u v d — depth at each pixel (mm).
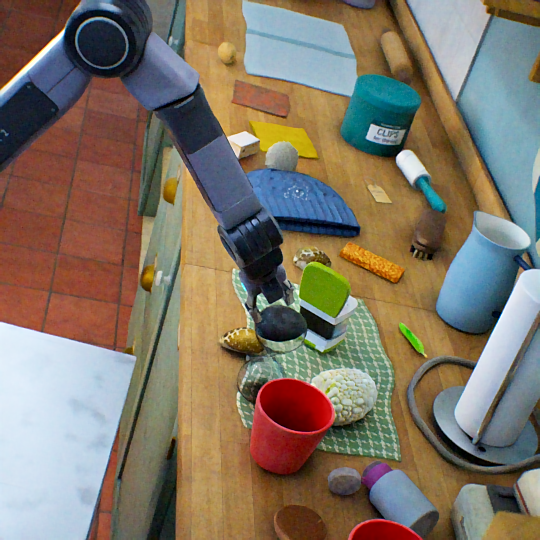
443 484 1490
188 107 1106
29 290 3071
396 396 1630
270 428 1361
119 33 1051
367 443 1516
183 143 1124
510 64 2302
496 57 2391
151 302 2359
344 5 3155
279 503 1371
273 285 1284
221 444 1433
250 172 2066
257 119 2323
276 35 2777
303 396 1442
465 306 1804
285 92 2490
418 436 1564
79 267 3232
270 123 2314
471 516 1352
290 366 1616
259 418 1373
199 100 1111
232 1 2912
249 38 2701
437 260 2021
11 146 1138
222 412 1488
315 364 1639
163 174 3077
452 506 1419
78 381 1611
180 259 2018
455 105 2557
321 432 1366
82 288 3148
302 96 2498
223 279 1766
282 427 1350
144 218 3343
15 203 3429
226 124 2260
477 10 2543
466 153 2393
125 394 1616
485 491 1387
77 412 1554
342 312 1638
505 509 1356
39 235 3315
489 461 1533
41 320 2972
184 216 1920
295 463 1401
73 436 1512
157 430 1870
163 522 1667
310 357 1650
